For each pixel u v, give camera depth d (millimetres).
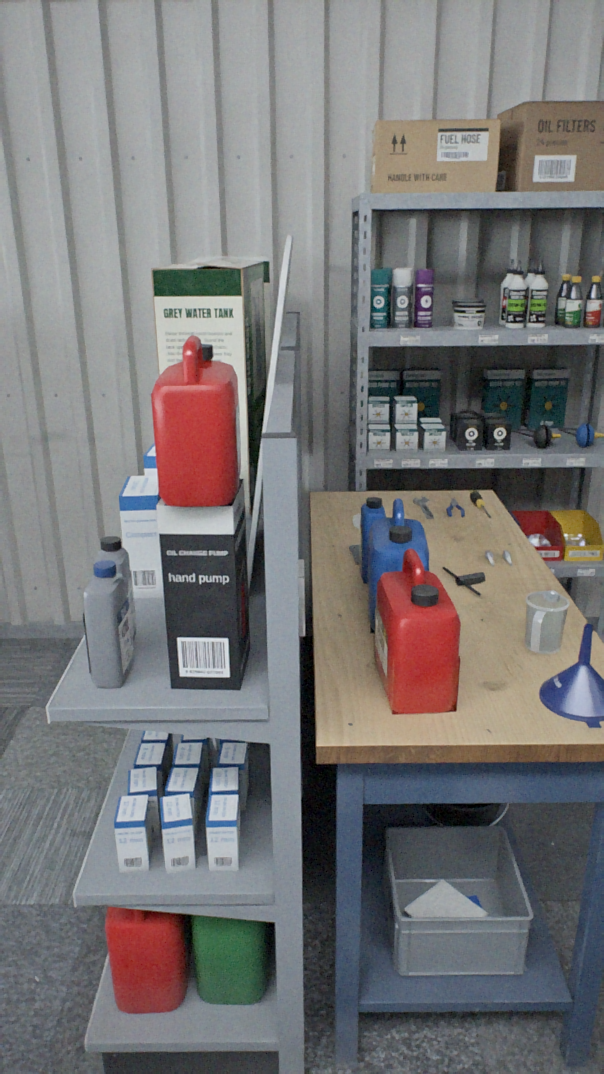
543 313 2788
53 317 3239
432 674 1491
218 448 1281
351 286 3111
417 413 3246
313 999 1967
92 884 1601
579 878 2324
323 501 2737
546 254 3154
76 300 3198
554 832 2501
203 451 1281
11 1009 1949
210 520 1355
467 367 3279
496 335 2746
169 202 3066
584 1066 1803
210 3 2824
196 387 1251
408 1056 1830
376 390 3213
